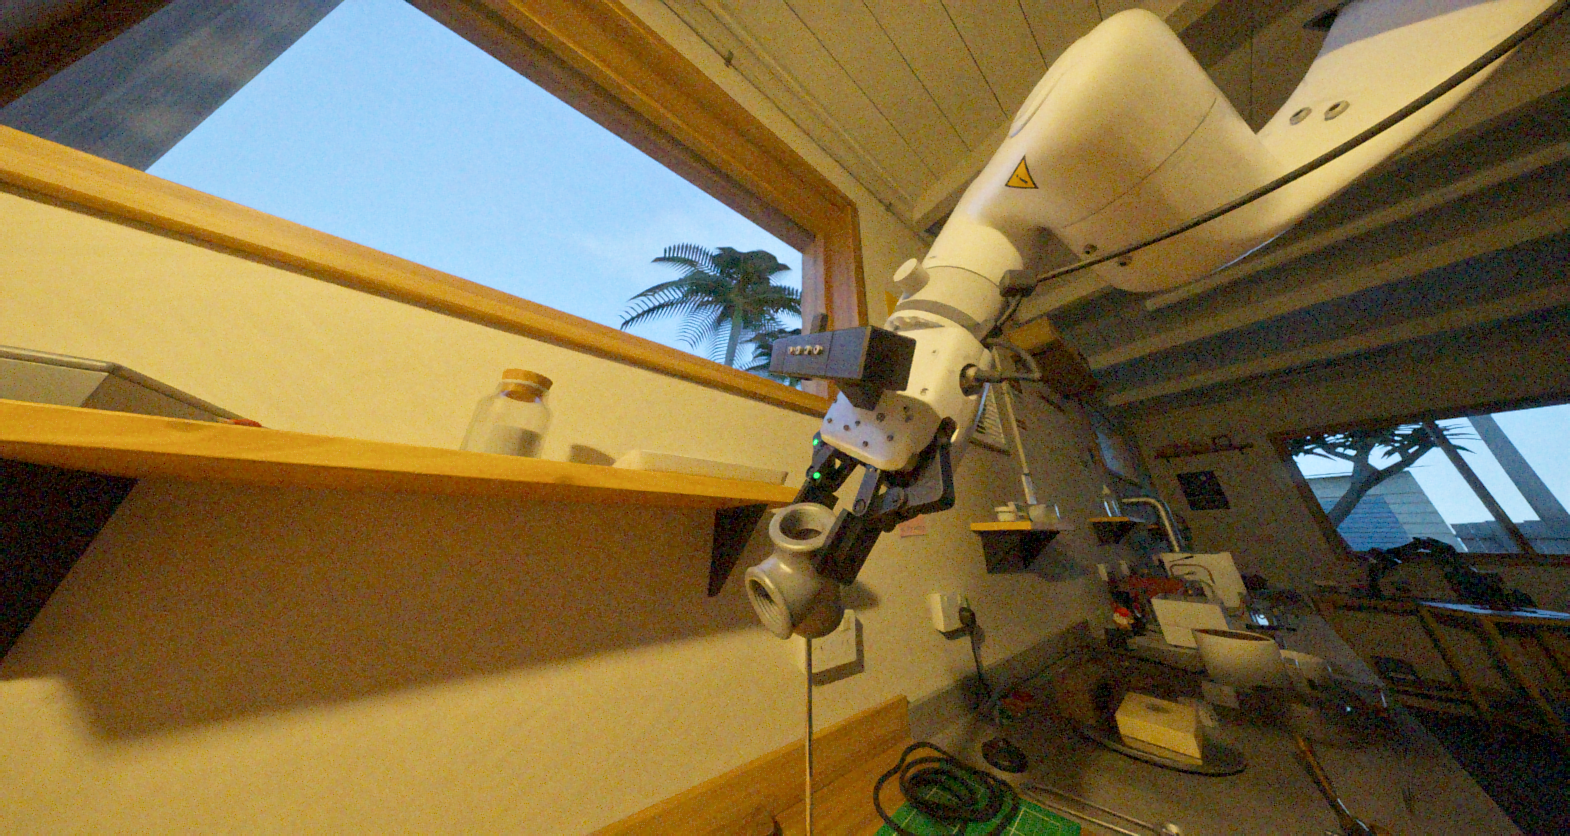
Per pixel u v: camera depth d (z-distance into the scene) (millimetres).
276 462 194
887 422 197
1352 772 534
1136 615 1297
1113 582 1466
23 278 242
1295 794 488
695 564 472
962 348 193
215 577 253
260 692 251
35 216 252
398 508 319
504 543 357
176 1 395
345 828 256
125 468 208
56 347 242
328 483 265
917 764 520
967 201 227
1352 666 973
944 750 562
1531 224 1559
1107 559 1775
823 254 1110
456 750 298
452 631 317
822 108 1151
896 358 151
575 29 717
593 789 344
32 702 206
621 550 421
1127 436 3755
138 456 178
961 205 237
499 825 300
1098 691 663
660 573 441
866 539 193
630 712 380
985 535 987
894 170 1373
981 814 412
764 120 943
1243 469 3524
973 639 826
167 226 282
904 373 154
